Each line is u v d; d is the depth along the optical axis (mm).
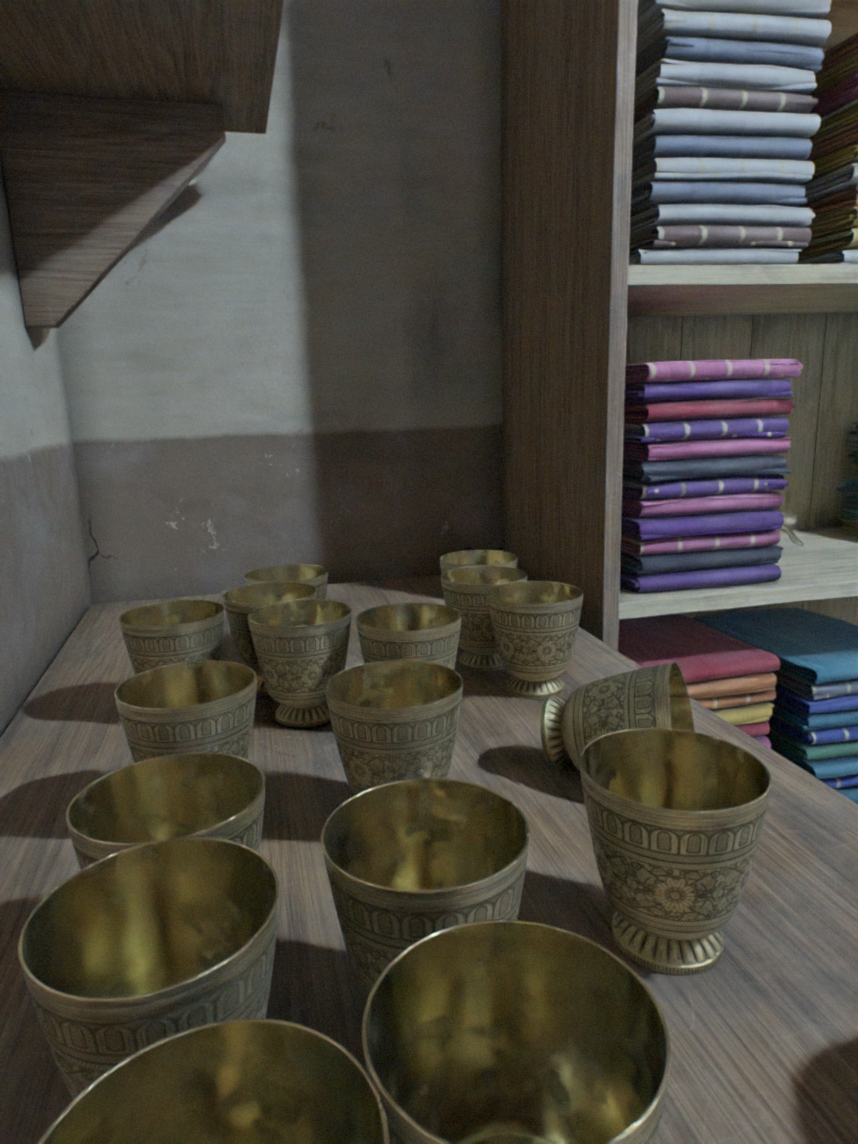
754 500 936
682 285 837
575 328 899
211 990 241
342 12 1010
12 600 709
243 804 379
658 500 915
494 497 1188
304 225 1049
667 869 331
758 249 874
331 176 1045
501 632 662
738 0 808
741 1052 313
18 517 750
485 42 1057
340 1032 327
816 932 379
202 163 847
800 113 863
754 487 932
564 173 897
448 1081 254
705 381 895
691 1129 282
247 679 505
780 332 1234
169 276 1023
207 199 1015
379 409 1121
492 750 577
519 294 1058
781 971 355
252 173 1022
